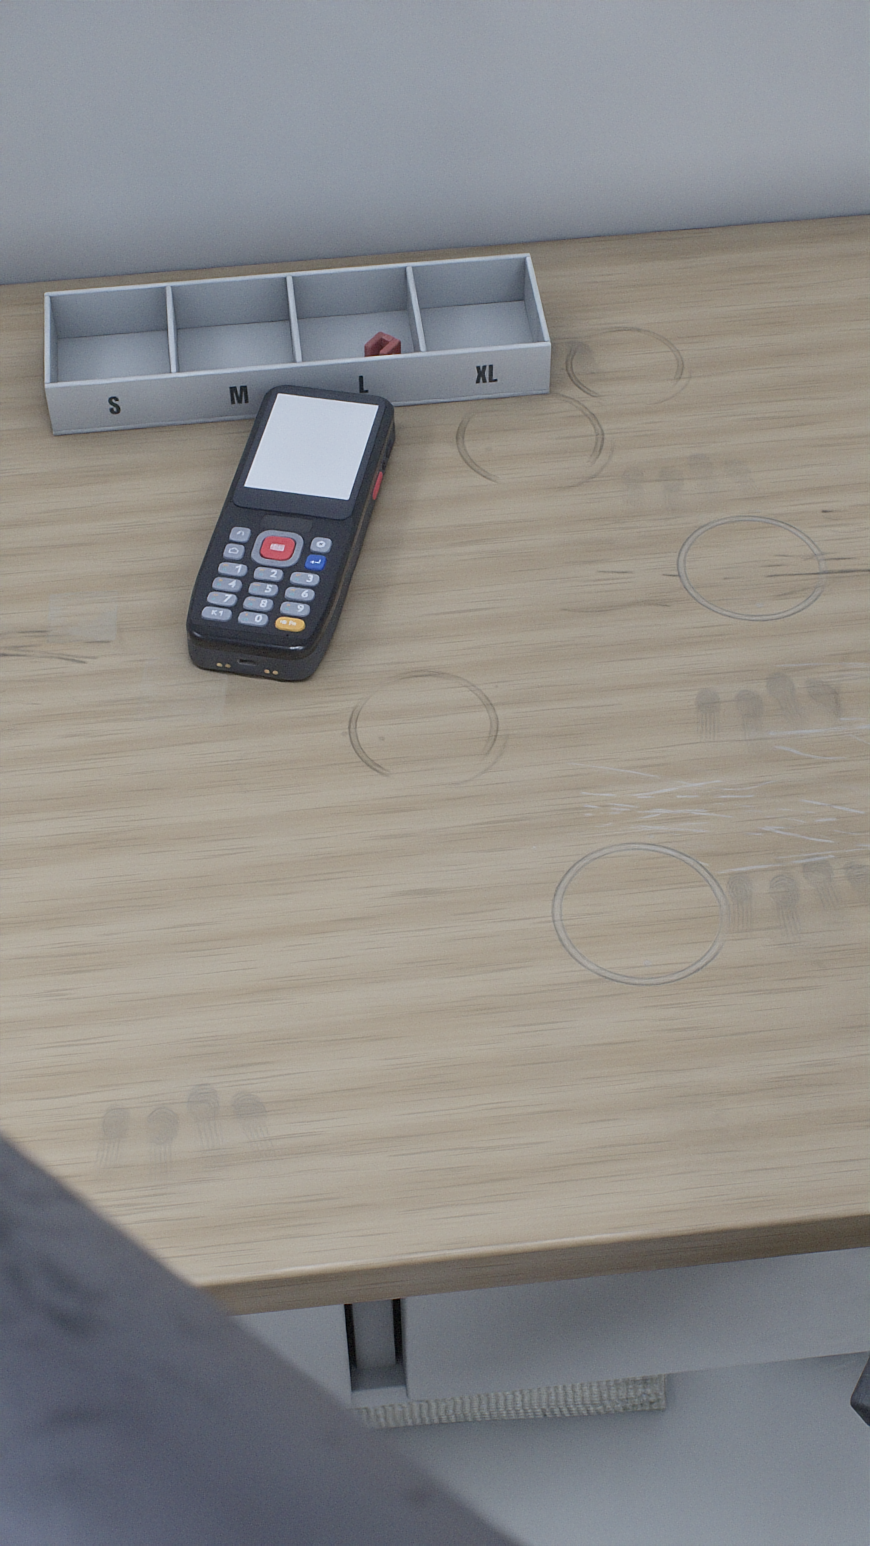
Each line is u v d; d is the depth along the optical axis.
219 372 1.106
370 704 1.004
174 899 0.935
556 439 1.118
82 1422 0.093
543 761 0.981
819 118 1.186
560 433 1.120
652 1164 0.850
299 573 1.025
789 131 1.190
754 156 1.200
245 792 0.972
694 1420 1.277
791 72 1.163
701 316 1.178
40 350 1.169
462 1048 0.885
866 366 1.150
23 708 1.006
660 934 0.919
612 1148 0.855
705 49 1.147
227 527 1.047
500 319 1.175
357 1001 0.900
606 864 0.943
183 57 1.118
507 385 1.132
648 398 1.137
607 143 1.183
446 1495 0.100
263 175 1.175
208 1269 0.824
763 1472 1.256
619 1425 1.276
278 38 1.116
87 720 1.001
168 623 1.039
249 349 1.162
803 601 1.042
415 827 0.958
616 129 1.178
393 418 1.101
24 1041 0.890
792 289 1.192
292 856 0.949
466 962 0.912
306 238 1.208
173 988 0.906
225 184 1.176
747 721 0.994
